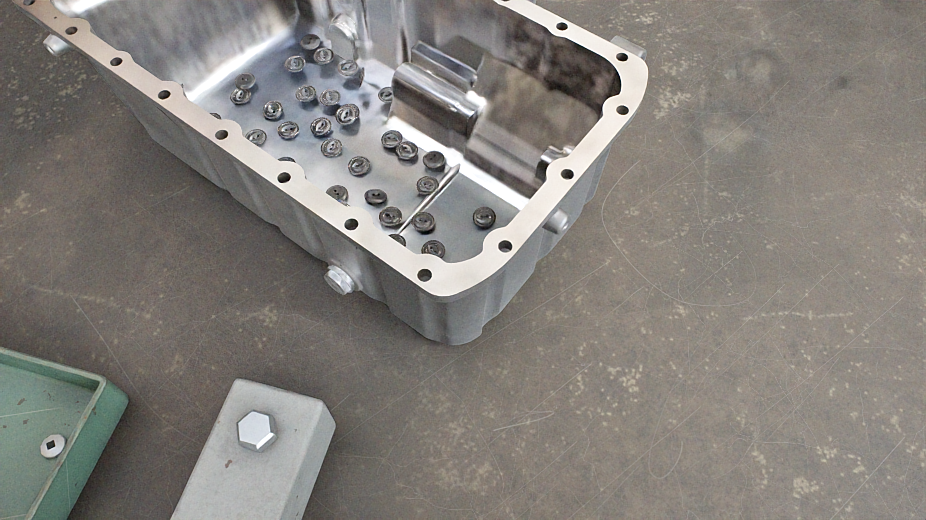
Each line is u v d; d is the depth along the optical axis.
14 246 0.538
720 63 0.631
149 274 0.525
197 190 0.564
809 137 0.588
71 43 0.470
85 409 0.433
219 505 0.394
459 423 0.467
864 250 0.533
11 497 0.437
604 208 0.553
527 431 0.464
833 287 0.517
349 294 0.516
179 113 0.436
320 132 0.581
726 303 0.511
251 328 0.503
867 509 0.439
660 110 0.603
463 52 0.539
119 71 0.454
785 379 0.482
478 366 0.487
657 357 0.490
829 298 0.513
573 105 0.505
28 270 0.527
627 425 0.466
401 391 0.479
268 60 0.627
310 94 0.596
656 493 0.444
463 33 0.531
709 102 0.608
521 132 0.528
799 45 0.642
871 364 0.487
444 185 0.555
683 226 0.544
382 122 0.591
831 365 0.487
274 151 0.576
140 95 0.490
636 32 0.651
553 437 0.462
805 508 0.439
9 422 0.461
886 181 0.565
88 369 0.488
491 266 0.380
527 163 0.531
